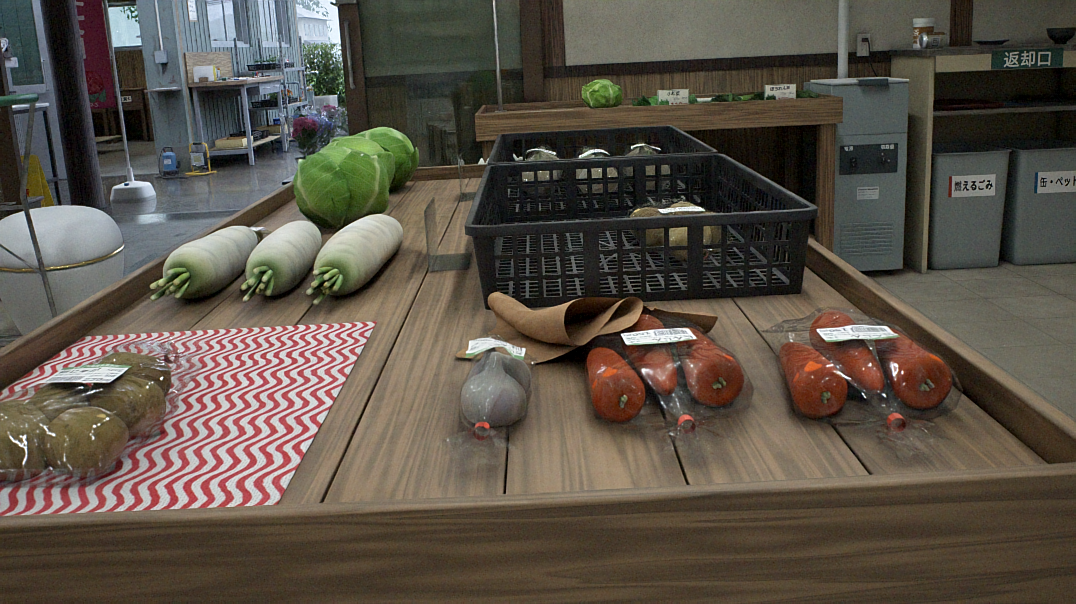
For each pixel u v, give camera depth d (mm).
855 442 723
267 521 592
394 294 1245
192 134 9831
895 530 596
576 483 683
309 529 593
